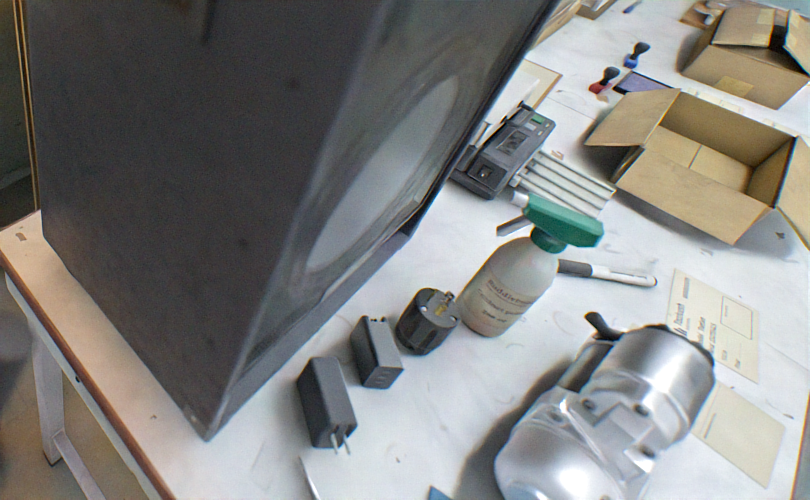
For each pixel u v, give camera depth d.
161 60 0.354
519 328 0.699
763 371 0.681
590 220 0.573
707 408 0.639
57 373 0.984
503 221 0.842
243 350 0.409
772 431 0.624
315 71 0.258
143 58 0.369
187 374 0.500
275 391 0.614
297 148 0.286
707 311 0.742
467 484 0.556
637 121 0.952
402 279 0.744
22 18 0.990
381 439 0.583
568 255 0.799
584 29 1.377
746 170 0.975
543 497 0.491
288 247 0.330
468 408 0.615
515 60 0.546
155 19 0.343
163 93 0.365
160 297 0.486
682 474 0.582
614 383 0.499
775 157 0.929
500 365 0.658
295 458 0.562
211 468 0.549
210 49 0.312
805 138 1.073
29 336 0.284
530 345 0.681
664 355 0.509
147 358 0.565
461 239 0.807
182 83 0.345
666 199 0.849
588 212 0.800
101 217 0.526
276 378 0.625
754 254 0.829
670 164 0.856
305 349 0.655
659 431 0.470
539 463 0.502
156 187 0.419
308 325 0.616
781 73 1.117
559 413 0.519
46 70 0.503
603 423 0.492
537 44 1.285
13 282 0.730
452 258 0.778
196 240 0.401
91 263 0.594
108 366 0.623
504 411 0.616
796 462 0.600
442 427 0.597
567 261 0.767
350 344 0.664
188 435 0.572
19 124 1.714
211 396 0.477
